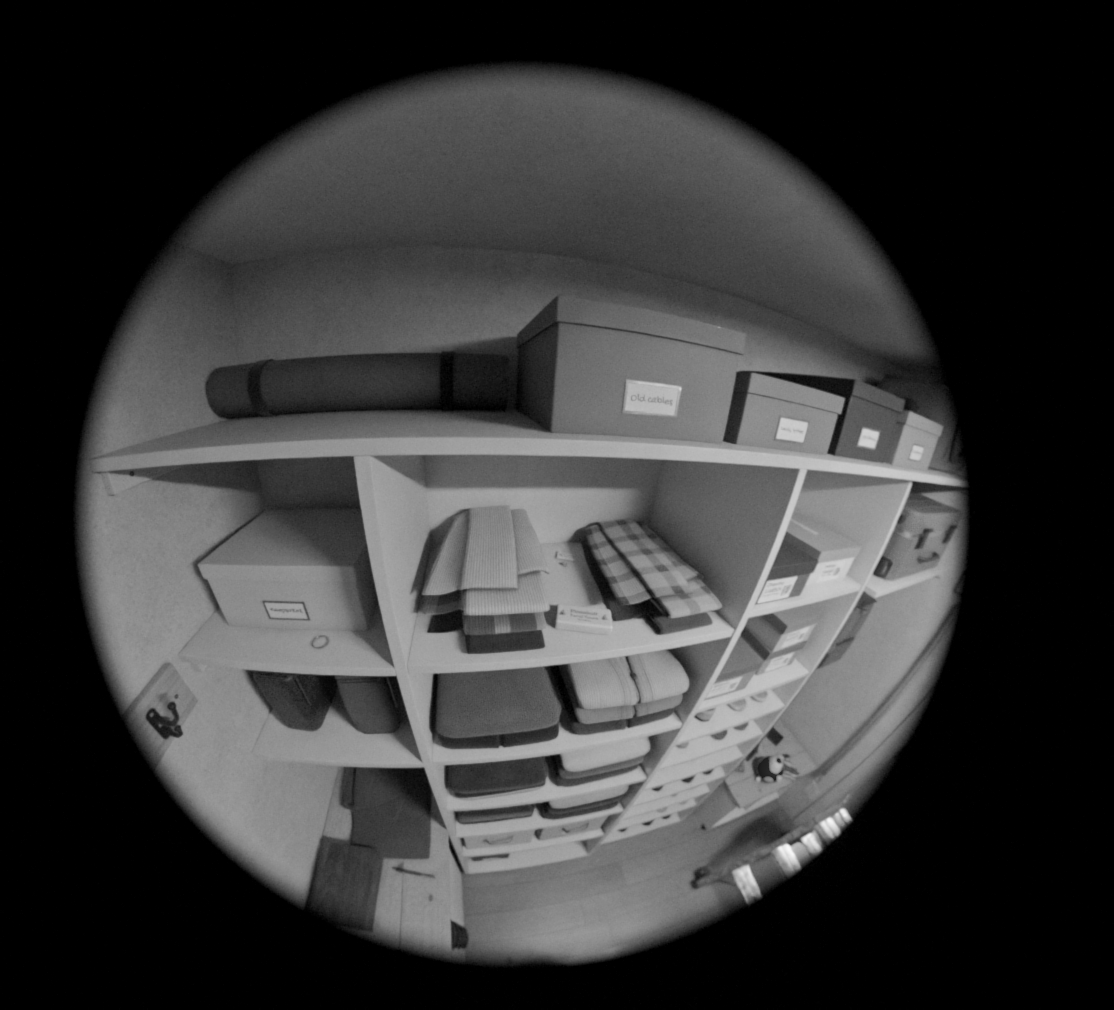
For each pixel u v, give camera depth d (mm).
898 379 659
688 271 569
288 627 493
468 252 560
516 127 227
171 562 403
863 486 676
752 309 675
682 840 1289
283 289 523
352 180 299
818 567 659
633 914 979
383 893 597
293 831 586
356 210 377
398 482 456
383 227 446
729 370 382
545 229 468
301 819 637
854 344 742
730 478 572
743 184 256
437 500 764
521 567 543
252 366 484
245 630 473
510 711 620
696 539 680
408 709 499
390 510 409
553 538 856
